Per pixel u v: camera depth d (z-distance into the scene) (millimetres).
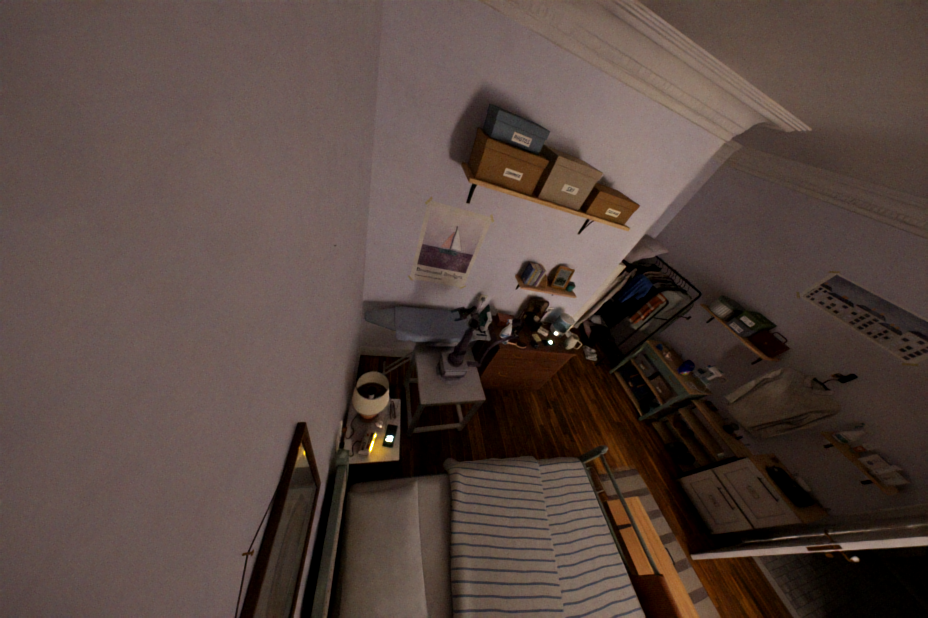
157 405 171
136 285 146
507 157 1375
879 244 2163
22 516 108
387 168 1571
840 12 694
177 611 220
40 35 96
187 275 184
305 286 478
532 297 2603
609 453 2957
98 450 136
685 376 3144
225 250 224
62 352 115
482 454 2487
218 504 265
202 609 259
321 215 529
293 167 352
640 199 1990
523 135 1355
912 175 1563
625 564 1807
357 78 737
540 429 2888
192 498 221
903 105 957
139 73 133
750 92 1383
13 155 93
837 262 2352
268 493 415
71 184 111
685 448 3204
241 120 224
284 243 353
